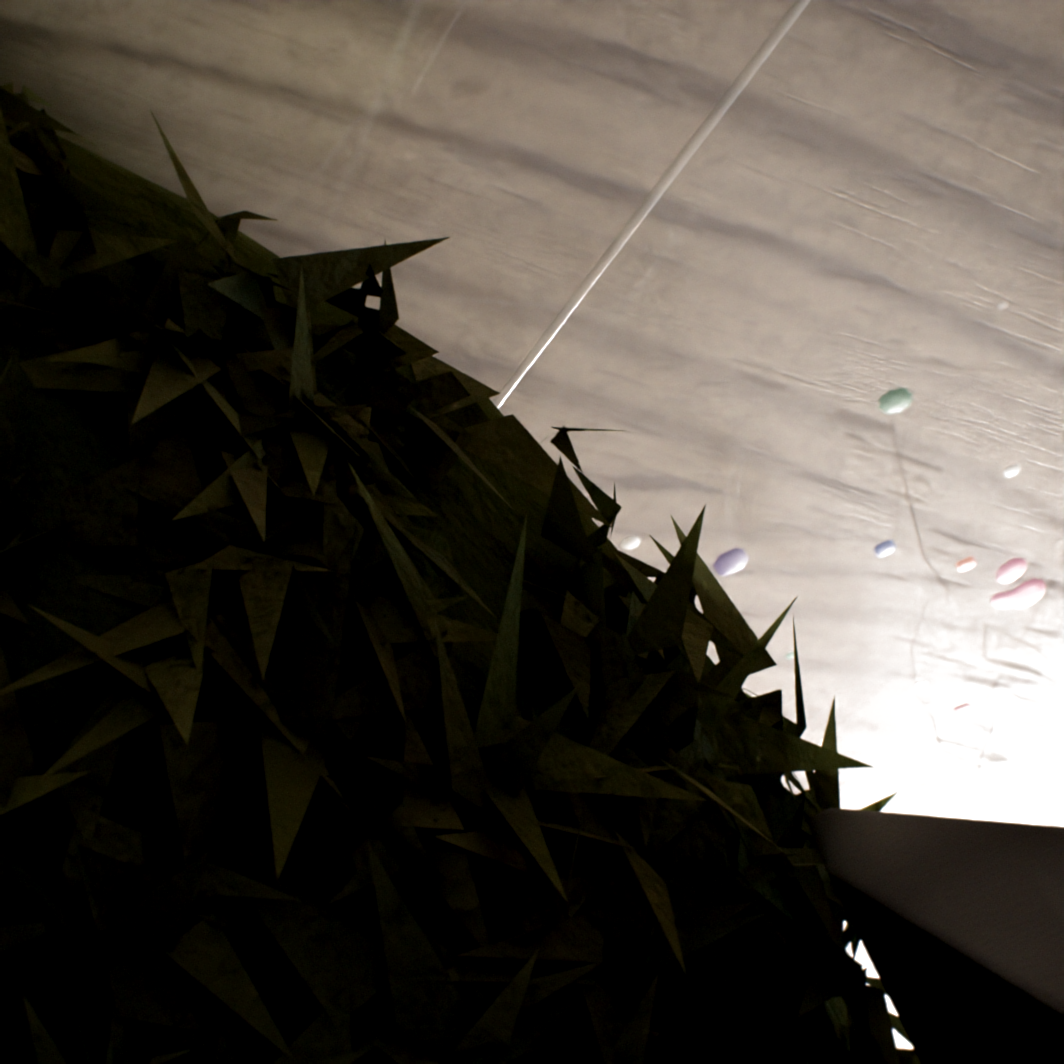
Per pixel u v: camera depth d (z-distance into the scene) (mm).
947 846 121
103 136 219
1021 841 115
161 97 217
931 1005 118
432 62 220
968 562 284
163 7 211
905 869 120
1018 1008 96
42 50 212
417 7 215
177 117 219
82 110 217
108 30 212
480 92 223
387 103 222
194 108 219
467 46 219
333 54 217
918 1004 122
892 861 123
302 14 214
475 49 220
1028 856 112
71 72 214
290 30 215
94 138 219
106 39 212
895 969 123
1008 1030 101
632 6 219
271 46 216
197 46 214
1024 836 116
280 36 215
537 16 218
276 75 218
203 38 214
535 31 219
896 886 118
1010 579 288
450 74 221
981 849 117
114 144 220
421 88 222
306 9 213
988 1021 104
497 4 217
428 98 223
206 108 219
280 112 221
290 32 215
